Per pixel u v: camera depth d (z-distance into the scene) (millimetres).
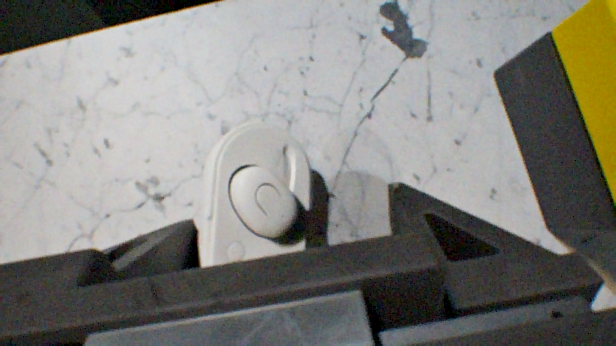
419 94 137
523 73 123
